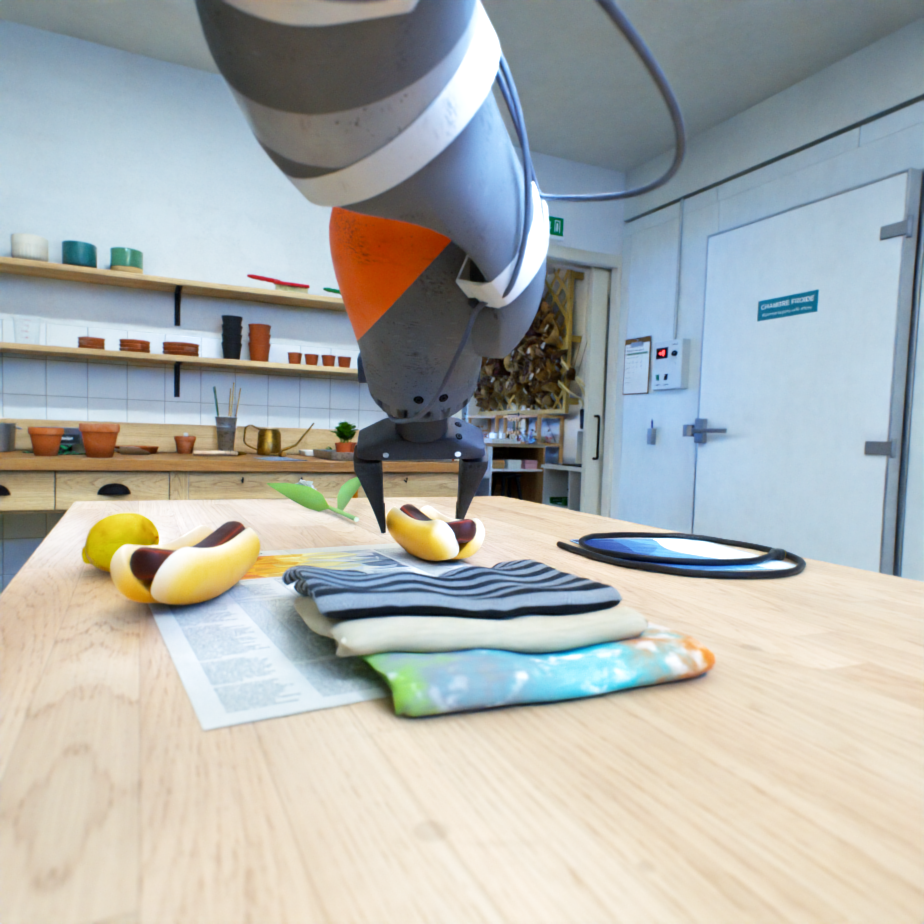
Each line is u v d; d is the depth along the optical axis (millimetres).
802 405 2893
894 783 275
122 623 453
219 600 516
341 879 204
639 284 3959
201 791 250
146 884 200
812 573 707
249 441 3238
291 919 187
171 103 3040
